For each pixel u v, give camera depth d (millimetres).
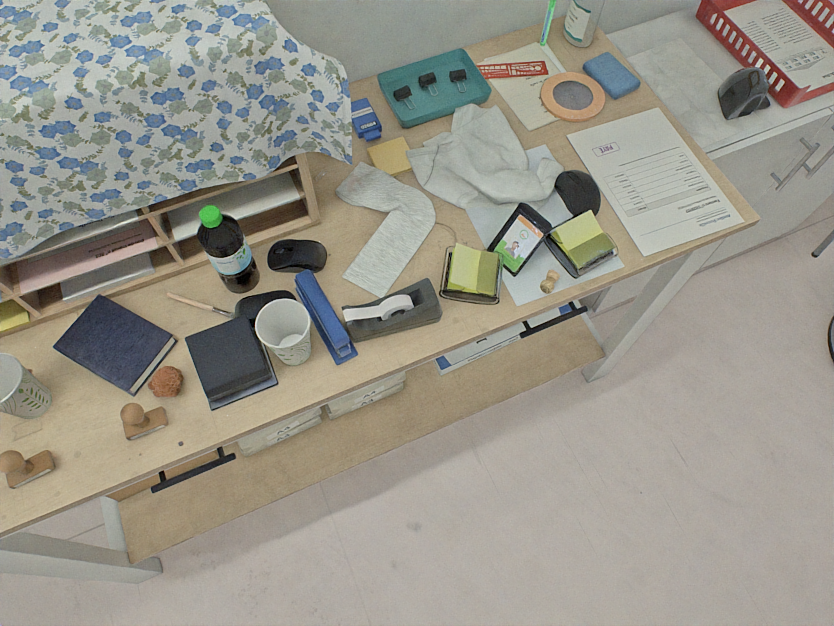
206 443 925
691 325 2000
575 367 1700
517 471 1784
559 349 1725
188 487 1550
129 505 1530
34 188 778
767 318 2012
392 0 1158
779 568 1665
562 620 1607
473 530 1709
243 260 960
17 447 922
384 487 1763
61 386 966
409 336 1006
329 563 1670
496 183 1111
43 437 929
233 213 999
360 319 972
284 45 746
